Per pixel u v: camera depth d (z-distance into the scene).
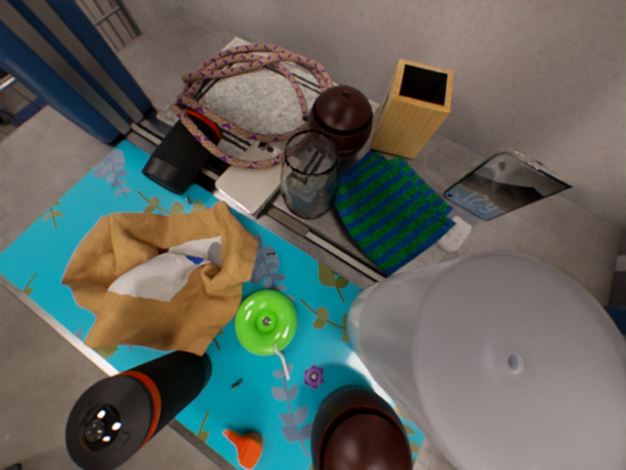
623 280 0.430
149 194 0.336
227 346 0.279
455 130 0.453
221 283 0.251
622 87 0.284
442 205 0.345
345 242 0.330
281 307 0.269
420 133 0.324
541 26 0.281
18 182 0.338
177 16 0.463
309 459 0.249
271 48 0.427
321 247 0.339
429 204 0.341
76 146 0.361
